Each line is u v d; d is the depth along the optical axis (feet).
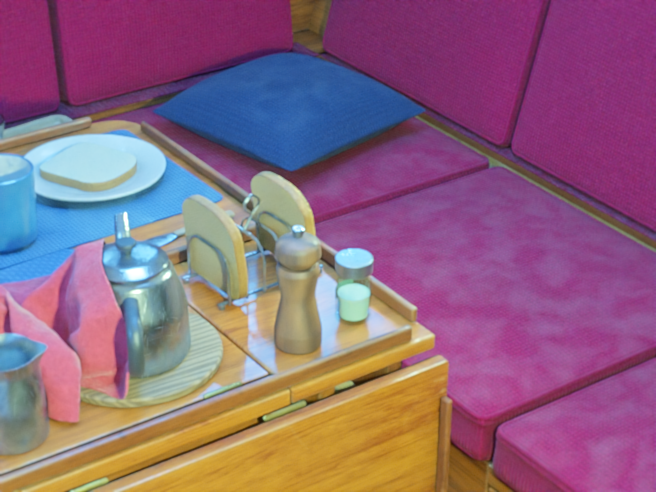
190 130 9.058
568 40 8.580
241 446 5.085
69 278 5.254
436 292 7.635
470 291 7.633
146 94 9.762
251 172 8.781
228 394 5.083
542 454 6.567
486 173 8.899
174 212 6.309
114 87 9.663
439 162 8.991
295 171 8.797
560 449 6.577
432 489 5.762
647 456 6.490
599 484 6.376
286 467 5.251
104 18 9.446
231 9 9.932
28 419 4.850
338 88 8.959
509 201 8.520
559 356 7.198
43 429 4.925
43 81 9.365
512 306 7.515
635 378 7.064
